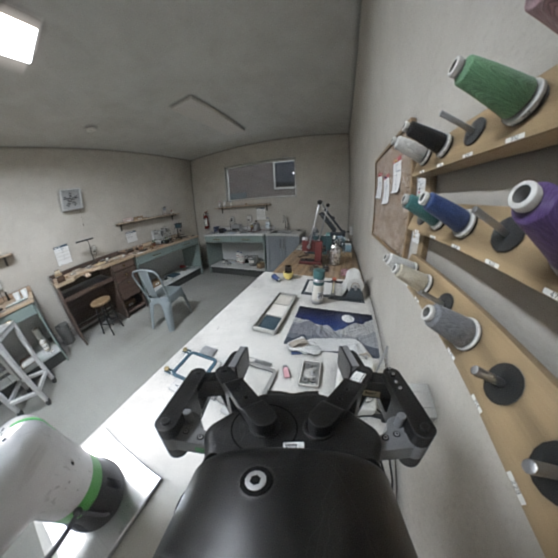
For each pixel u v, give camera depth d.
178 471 0.249
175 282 3.323
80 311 1.965
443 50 0.116
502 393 0.073
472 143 0.111
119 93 0.912
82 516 0.095
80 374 1.279
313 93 1.384
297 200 3.248
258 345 0.650
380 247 0.788
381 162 0.667
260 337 0.691
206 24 0.510
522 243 0.075
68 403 0.948
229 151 3.280
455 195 0.210
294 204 3.301
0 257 0.875
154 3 0.308
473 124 0.105
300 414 0.076
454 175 0.203
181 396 0.088
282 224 3.551
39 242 1.345
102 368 1.417
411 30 0.161
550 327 0.058
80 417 0.875
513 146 0.066
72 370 1.298
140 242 2.937
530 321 0.079
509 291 0.109
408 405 0.066
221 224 4.064
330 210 3.099
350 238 2.629
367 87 0.702
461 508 0.067
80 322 1.961
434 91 0.184
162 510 0.169
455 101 0.144
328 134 2.532
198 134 2.319
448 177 0.222
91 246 2.076
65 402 0.946
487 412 0.078
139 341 1.884
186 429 0.071
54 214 1.469
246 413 0.070
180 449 0.064
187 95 1.263
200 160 3.581
